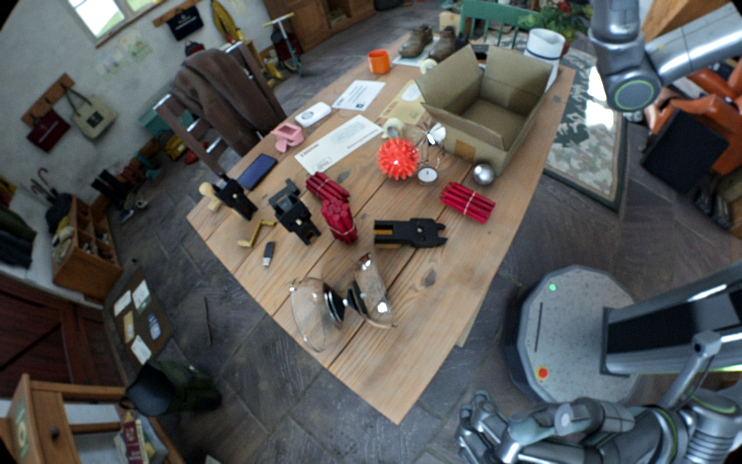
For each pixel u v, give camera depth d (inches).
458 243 17.34
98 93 58.93
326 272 17.91
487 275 15.92
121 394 28.86
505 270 44.34
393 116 25.03
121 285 58.36
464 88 20.92
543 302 31.28
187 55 74.39
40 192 49.55
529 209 49.41
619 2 7.14
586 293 30.39
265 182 23.47
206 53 24.11
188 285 54.16
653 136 45.31
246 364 43.28
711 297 11.98
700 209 39.54
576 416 4.42
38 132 44.51
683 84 35.99
